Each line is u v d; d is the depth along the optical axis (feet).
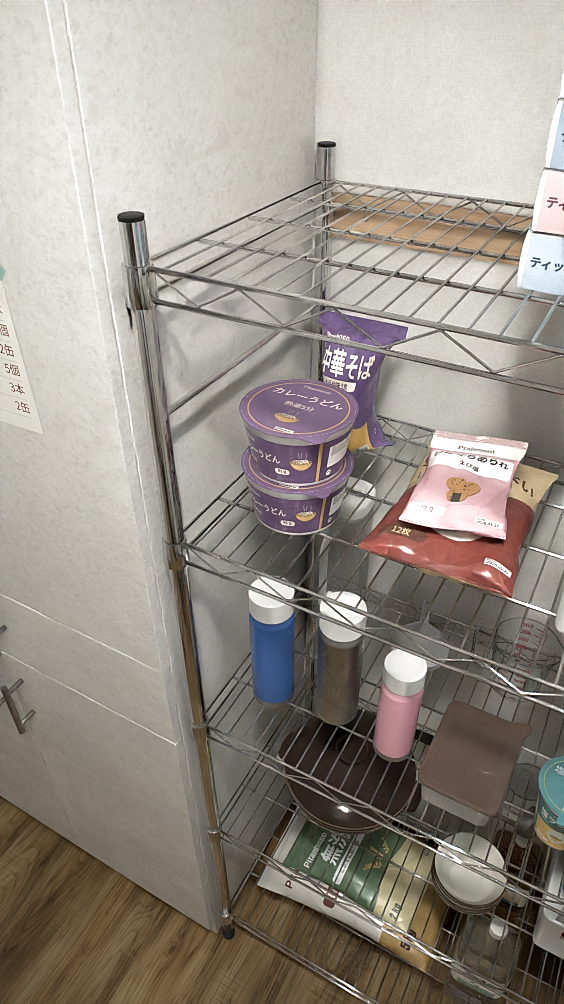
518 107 2.551
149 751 3.765
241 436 3.183
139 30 1.908
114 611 3.094
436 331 1.721
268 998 4.880
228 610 3.632
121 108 1.939
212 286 2.612
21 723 4.219
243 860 5.269
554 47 2.394
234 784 4.548
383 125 2.823
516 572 2.443
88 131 1.859
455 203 2.853
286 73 2.622
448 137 2.727
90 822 5.032
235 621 3.757
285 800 5.854
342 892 4.764
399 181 2.916
